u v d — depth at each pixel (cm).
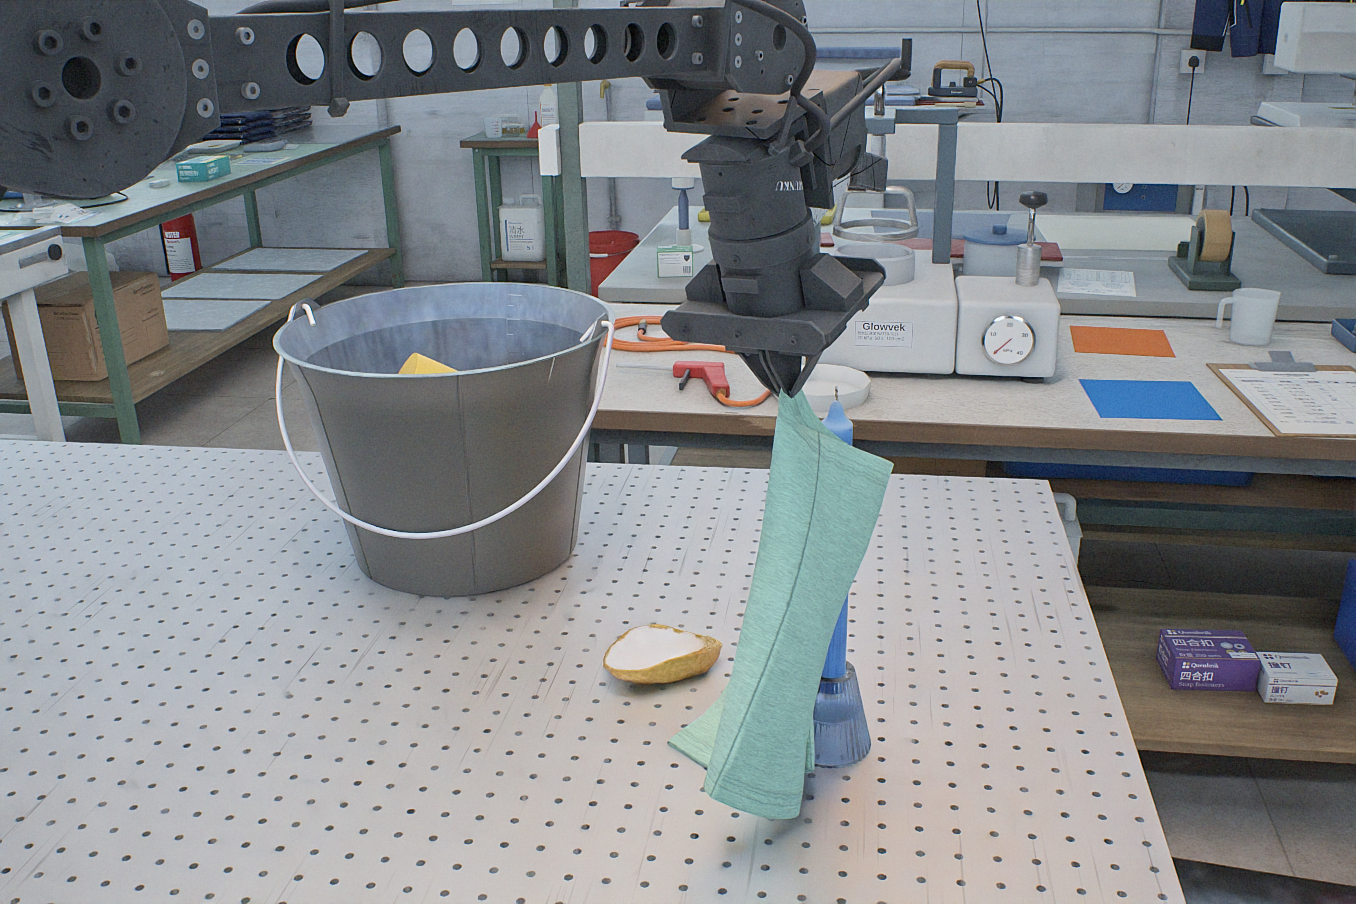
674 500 133.7
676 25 59.1
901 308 181.6
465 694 98.5
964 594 112.3
